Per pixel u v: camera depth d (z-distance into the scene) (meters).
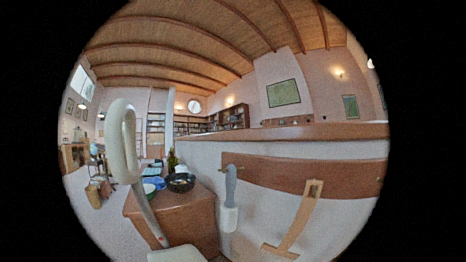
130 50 1.225
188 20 1.074
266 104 2.835
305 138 0.133
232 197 0.210
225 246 0.342
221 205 0.216
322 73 1.453
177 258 0.096
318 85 1.716
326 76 1.368
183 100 5.772
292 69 1.930
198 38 1.889
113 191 0.783
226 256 0.332
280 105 2.439
